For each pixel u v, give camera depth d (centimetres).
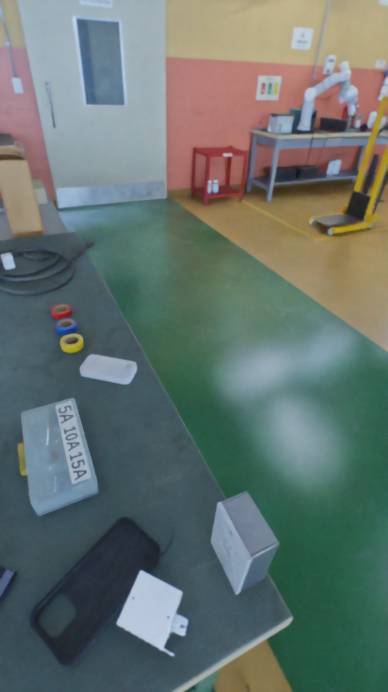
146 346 216.9
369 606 113.4
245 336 228.7
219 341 223.5
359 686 98.4
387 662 102.7
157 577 48.7
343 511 138.1
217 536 48.7
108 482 59.6
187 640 43.4
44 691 39.4
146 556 50.4
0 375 79.3
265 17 401.4
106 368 79.9
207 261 318.3
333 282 294.0
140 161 430.0
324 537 130.1
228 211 437.5
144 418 70.9
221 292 273.9
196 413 175.5
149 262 312.6
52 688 39.6
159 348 215.8
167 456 64.0
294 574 120.0
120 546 51.3
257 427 169.8
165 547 51.8
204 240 358.3
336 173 542.5
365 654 103.9
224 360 208.8
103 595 46.4
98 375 78.6
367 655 103.8
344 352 218.7
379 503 141.2
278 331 234.4
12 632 43.4
